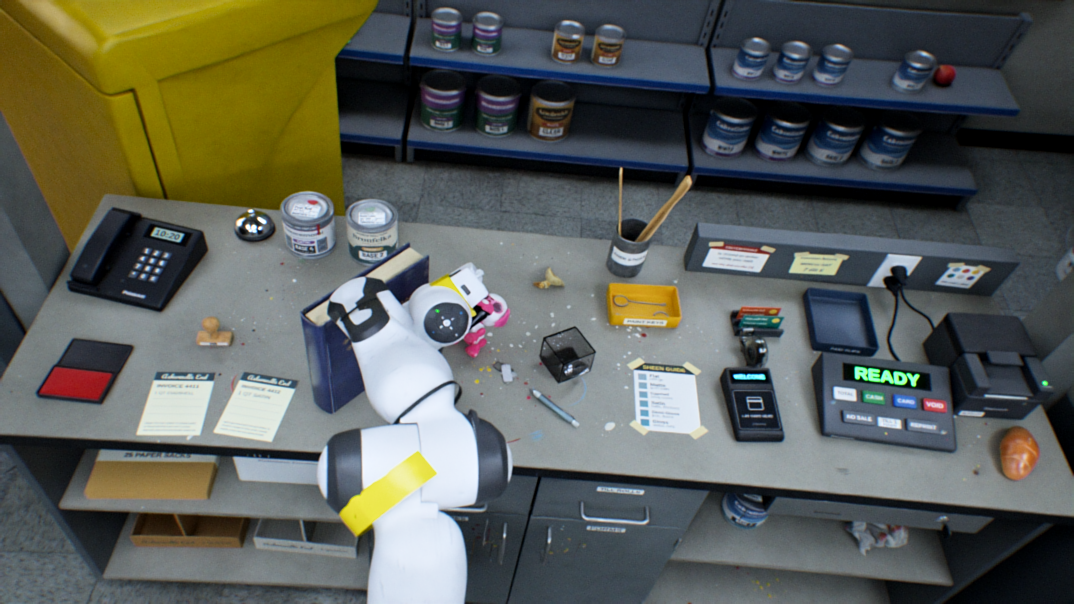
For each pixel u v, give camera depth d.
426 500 1.031
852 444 1.812
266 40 2.093
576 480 1.768
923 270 2.059
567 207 3.518
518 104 3.491
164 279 1.880
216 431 1.693
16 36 2.122
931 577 2.157
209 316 1.787
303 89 2.290
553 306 1.980
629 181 3.656
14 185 1.717
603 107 3.744
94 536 2.204
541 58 3.357
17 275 1.842
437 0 3.401
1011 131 3.940
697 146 3.629
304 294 1.935
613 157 3.535
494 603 2.334
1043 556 2.066
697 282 2.071
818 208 3.650
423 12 3.433
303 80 2.270
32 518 2.494
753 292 2.066
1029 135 3.955
